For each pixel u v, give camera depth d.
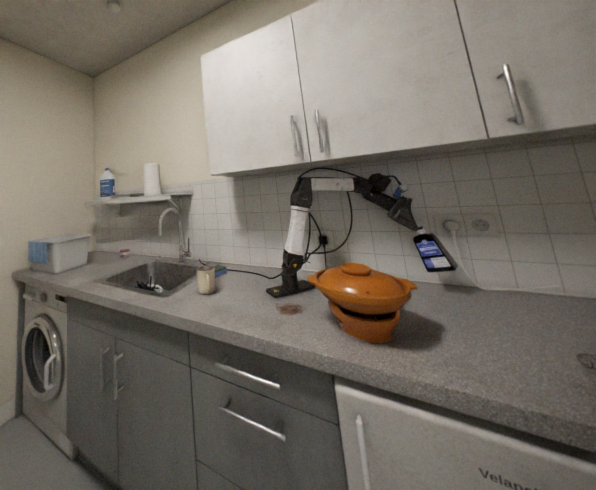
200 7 1.534
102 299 1.014
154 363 0.885
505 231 0.816
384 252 0.989
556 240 0.757
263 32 1.035
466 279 0.857
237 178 1.377
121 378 0.973
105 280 1.225
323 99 0.884
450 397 0.444
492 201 0.837
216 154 1.118
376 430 0.498
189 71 1.644
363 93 0.817
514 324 0.618
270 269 1.200
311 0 1.234
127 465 0.919
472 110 0.671
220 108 1.125
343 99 0.848
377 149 0.784
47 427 1.297
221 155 1.103
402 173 0.976
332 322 0.691
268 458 0.645
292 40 0.963
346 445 0.524
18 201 1.628
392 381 0.490
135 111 1.921
